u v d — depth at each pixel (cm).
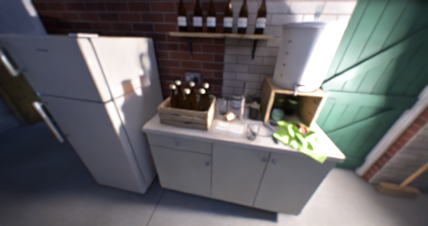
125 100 94.1
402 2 90.3
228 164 92.6
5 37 70.0
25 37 67.8
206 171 100.9
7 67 72.1
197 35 91.6
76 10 118.0
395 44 100.7
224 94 130.7
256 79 118.1
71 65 70.8
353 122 135.6
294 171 84.3
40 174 146.6
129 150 103.3
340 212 123.8
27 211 116.0
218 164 94.5
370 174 149.6
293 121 101.8
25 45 70.1
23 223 108.6
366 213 123.8
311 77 78.8
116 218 113.8
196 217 116.4
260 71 114.3
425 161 125.9
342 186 146.5
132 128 103.8
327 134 144.4
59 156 168.9
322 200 132.7
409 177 130.1
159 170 111.9
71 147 183.0
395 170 136.4
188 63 122.4
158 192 134.0
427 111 111.2
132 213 117.4
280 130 90.3
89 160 116.1
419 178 135.8
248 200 109.1
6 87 195.3
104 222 111.0
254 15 96.5
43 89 83.7
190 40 112.1
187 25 107.6
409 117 119.2
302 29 69.6
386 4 92.1
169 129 87.6
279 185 93.3
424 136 115.2
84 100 83.1
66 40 64.3
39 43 67.9
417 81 109.7
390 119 127.7
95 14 116.7
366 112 128.7
